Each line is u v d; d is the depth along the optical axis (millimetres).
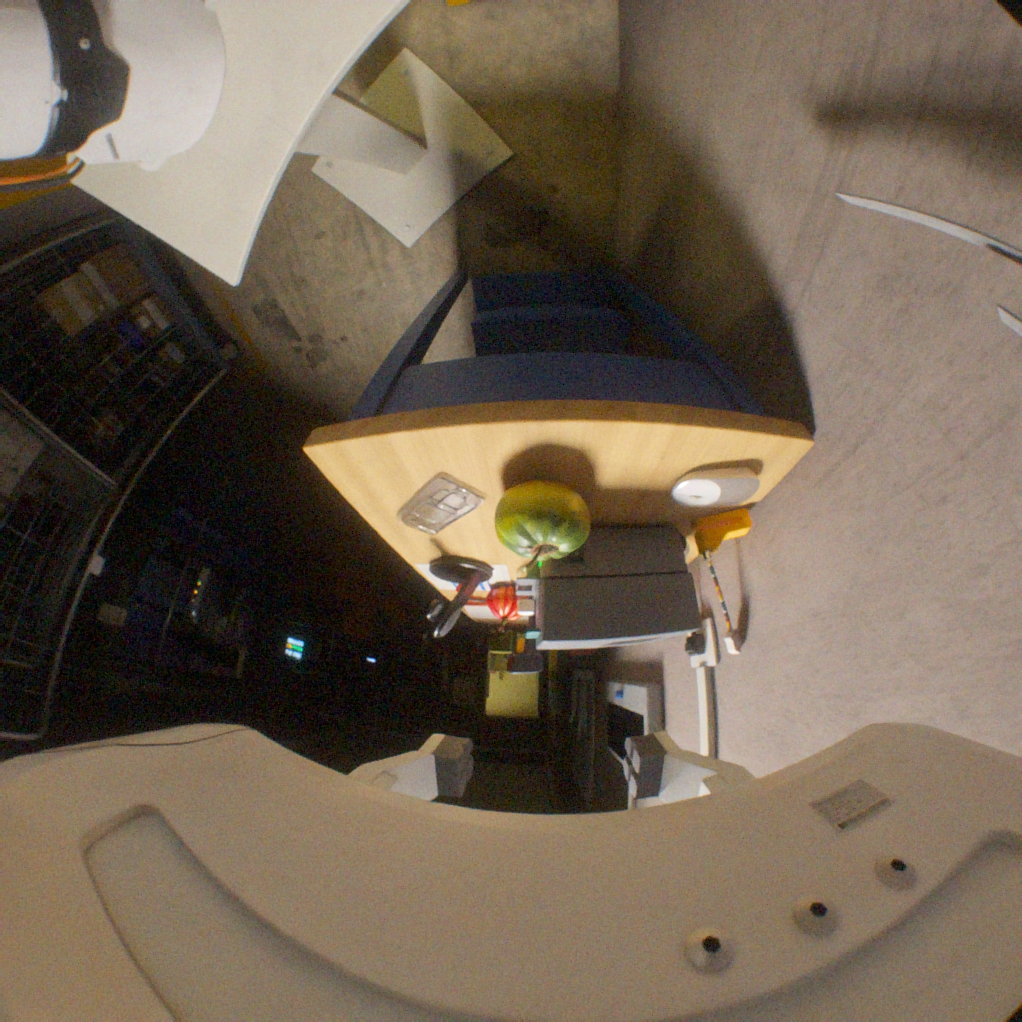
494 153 373
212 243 121
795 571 208
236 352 830
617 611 276
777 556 240
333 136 145
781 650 210
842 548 145
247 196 97
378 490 297
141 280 298
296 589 2027
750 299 211
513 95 223
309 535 2715
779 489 237
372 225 547
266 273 599
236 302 658
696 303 330
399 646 4366
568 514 228
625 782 578
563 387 272
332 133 138
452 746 75
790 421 187
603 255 631
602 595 287
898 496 85
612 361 297
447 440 229
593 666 1222
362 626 1936
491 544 407
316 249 578
